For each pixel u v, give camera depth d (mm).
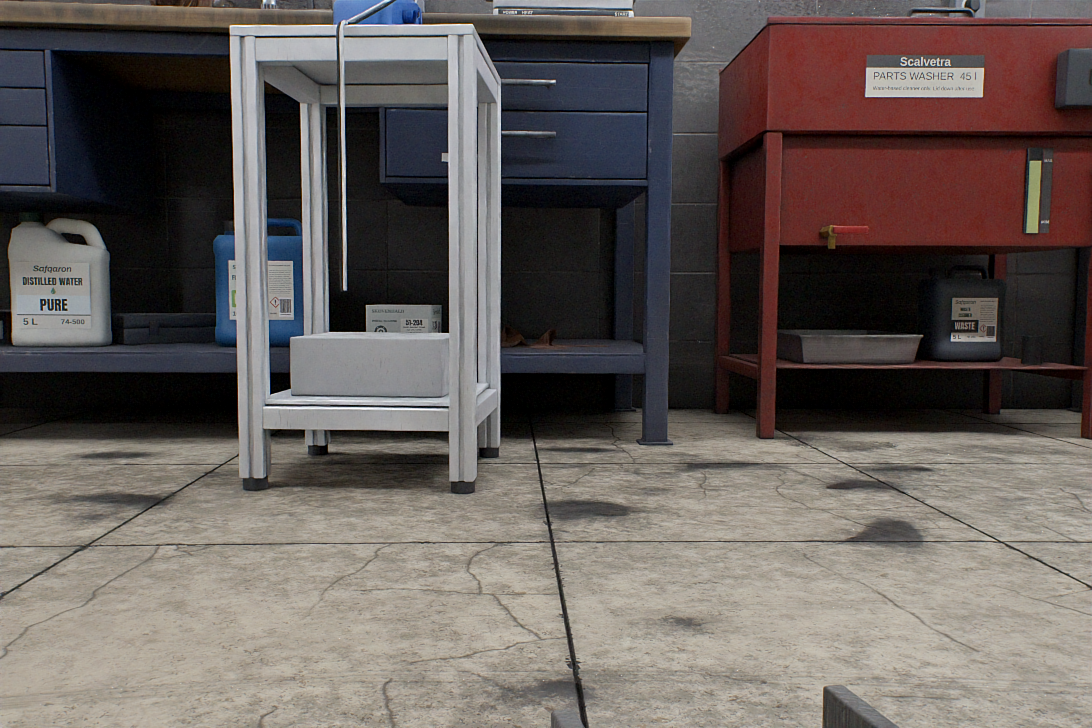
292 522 1396
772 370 2217
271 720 754
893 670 862
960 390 2843
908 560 1218
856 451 2062
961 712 778
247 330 1604
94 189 2222
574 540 1301
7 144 2028
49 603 1036
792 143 2205
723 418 2595
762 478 1750
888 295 2814
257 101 1575
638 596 1063
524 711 770
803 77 2165
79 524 1384
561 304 2778
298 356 1670
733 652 900
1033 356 2329
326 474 1764
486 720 754
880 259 2805
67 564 1182
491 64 1774
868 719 233
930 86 2177
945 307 2406
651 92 2070
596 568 1170
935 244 2236
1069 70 2142
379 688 814
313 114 1914
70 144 2103
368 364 1663
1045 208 2239
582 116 2070
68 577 1129
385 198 2735
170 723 750
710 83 2747
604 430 2352
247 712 768
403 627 961
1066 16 2774
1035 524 1418
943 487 1683
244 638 930
